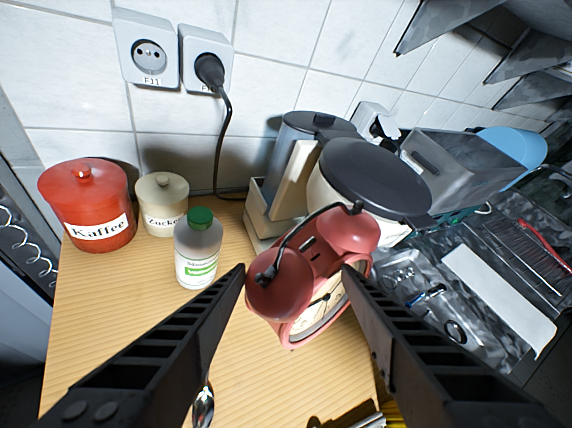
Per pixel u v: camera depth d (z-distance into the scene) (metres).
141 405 0.054
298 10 0.360
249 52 0.377
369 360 0.419
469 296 0.606
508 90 0.780
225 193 0.604
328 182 0.277
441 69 0.580
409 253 0.622
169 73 0.302
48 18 0.266
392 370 0.081
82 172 0.322
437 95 0.651
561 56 0.556
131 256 0.415
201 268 0.356
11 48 0.272
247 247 0.501
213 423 0.304
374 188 0.251
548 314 0.653
